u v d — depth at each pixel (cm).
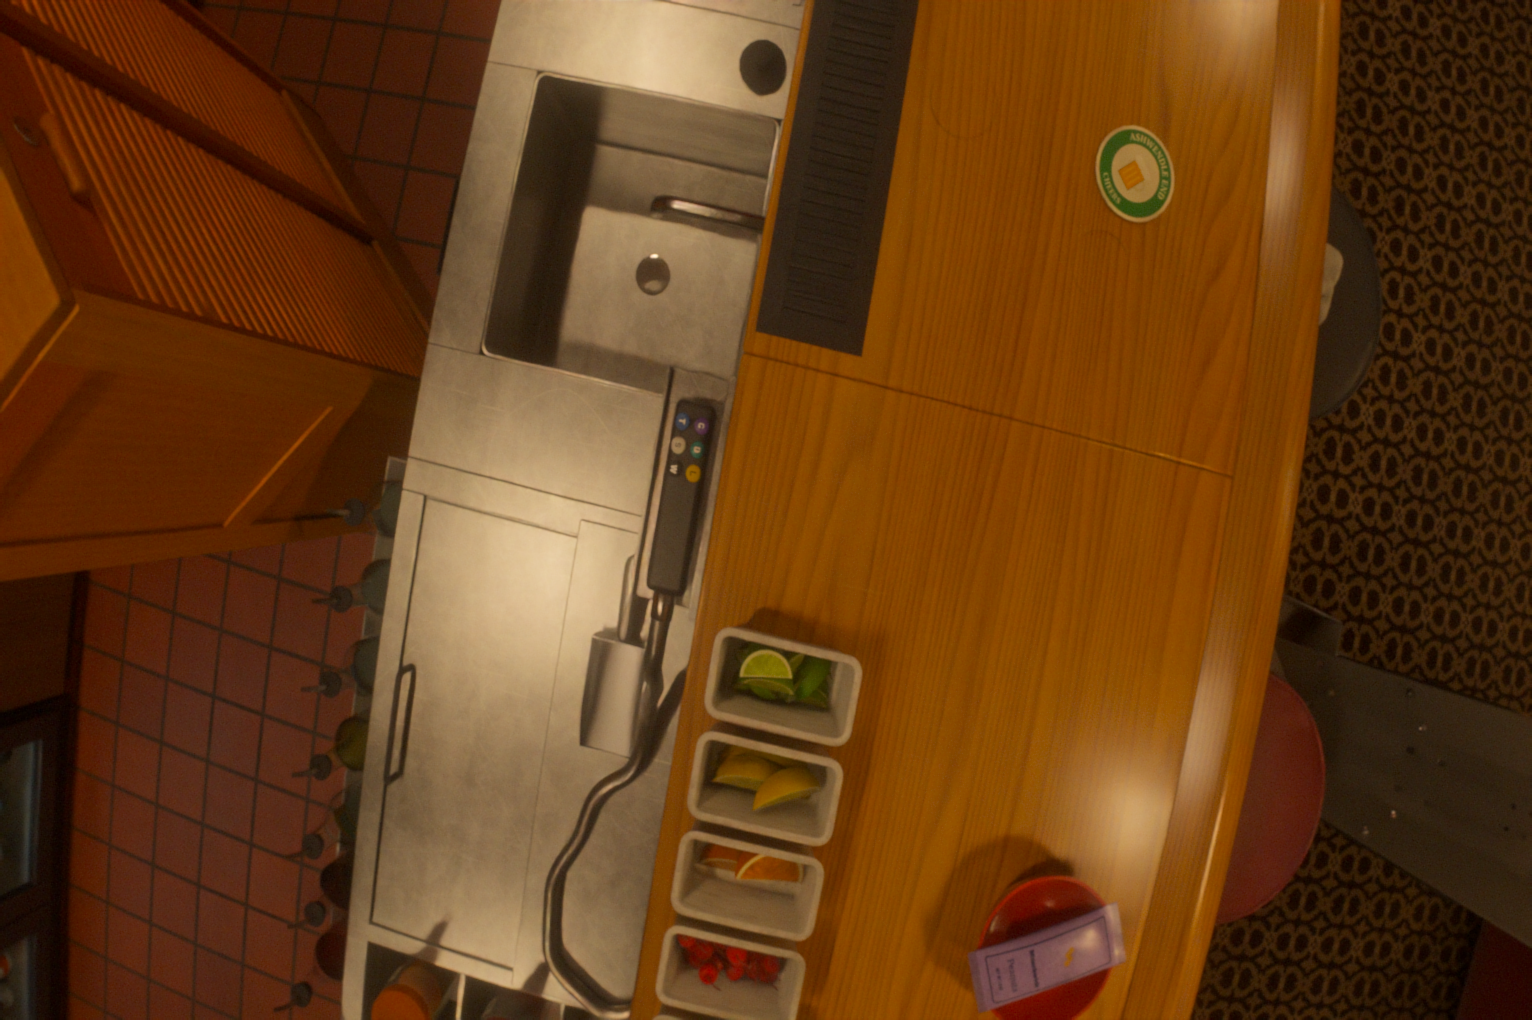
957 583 82.7
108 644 189.0
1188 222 83.4
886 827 82.3
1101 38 83.8
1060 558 82.8
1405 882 188.0
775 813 78.6
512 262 117.7
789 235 82.8
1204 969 187.7
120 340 69.7
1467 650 189.2
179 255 89.5
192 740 188.6
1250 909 113.2
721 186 136.5
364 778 111.1
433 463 112.0
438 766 111.4
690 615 84.7
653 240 136.3
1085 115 83.6
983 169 83.5
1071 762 82.4
